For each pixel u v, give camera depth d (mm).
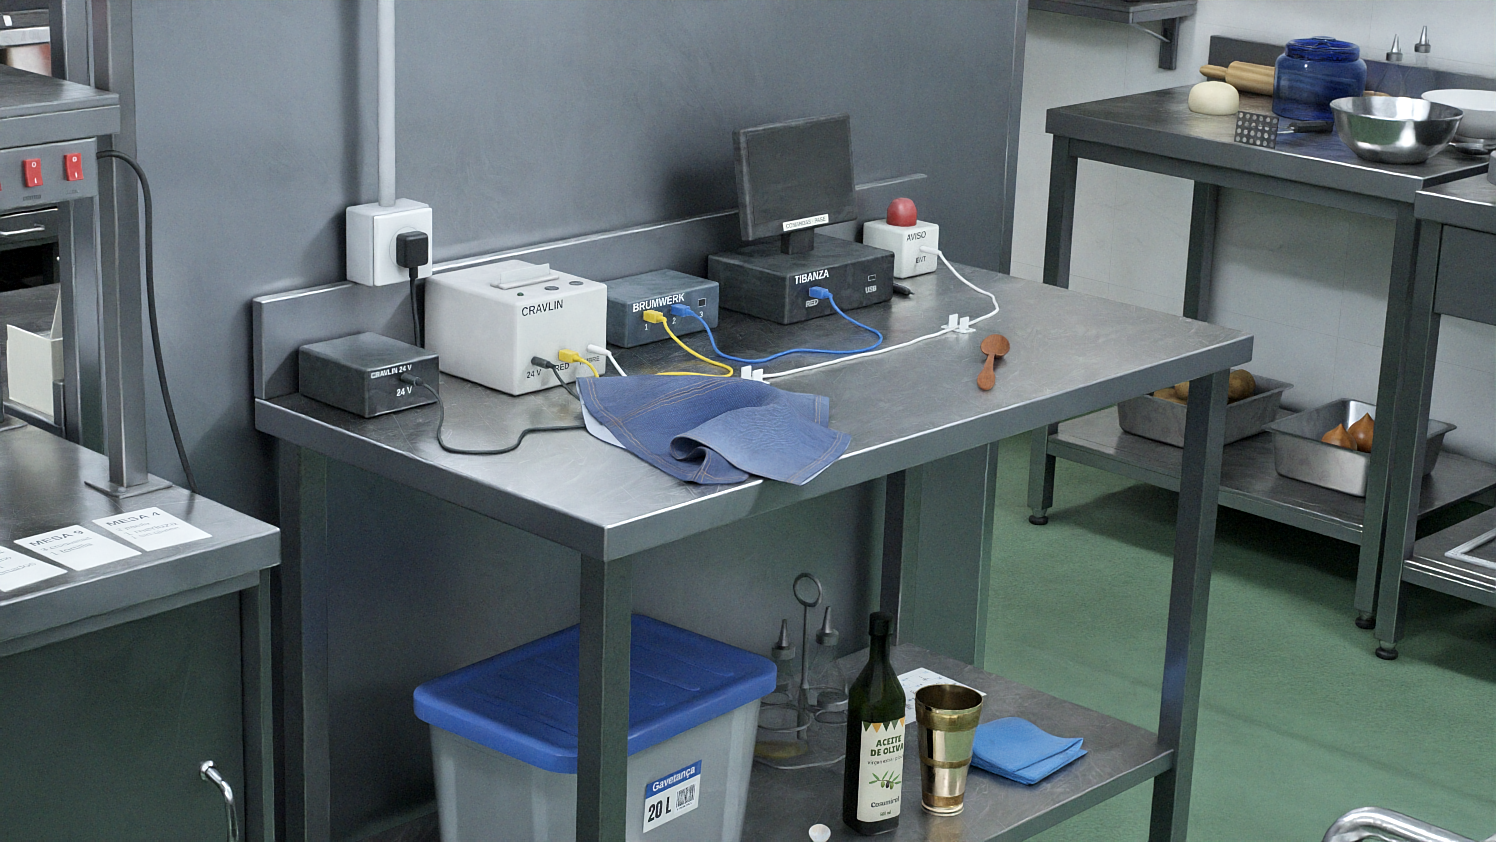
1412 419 4667
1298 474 5151
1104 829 4074
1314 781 4276
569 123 3318
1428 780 4296
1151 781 4253
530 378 3089
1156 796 3679
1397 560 4744
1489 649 4873
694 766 3147
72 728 2531
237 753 2690
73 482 2722
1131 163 5125
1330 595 5121
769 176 3471
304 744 3141
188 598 2560
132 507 2653
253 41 2934
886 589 3967
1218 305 5742
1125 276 5902
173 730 2622
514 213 3284
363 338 3079
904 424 3029
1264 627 4940
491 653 3432
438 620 3348
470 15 3158
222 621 2636
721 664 3237
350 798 3306
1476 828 4126
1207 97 5209
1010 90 3976
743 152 3435
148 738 2601
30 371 2955
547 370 3107
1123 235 5884
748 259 3493
